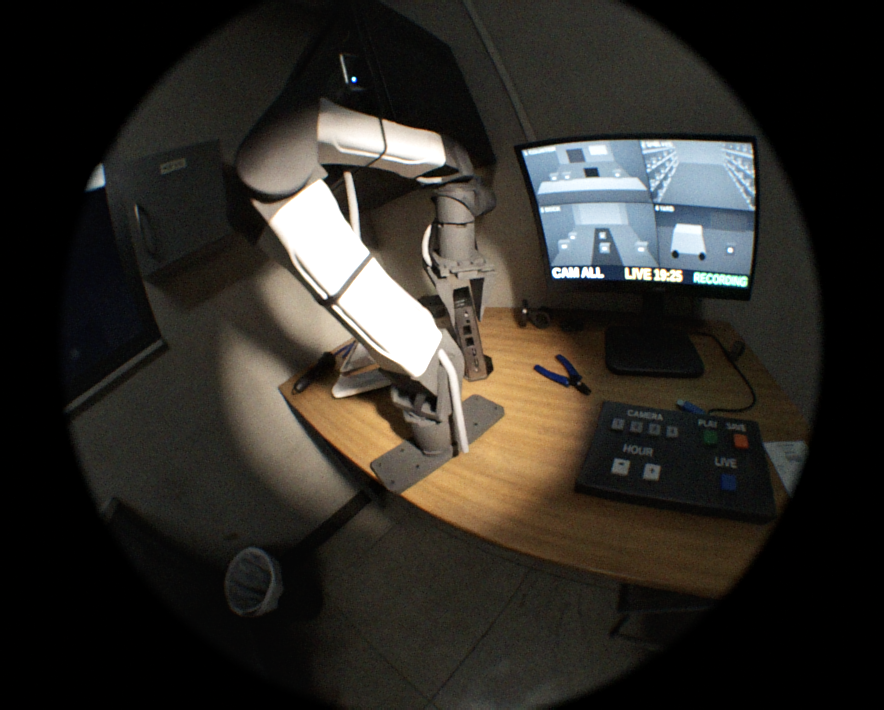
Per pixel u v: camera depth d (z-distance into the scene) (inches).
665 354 11.69
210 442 17.58
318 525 28.93
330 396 20.39
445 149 9.66
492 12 7.71
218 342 19.52
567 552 5.32
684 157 5.72
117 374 7.83
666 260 9.97
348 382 19.73
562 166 11.29
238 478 19.91
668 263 9.96
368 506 37.19
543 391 14.38
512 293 27.88
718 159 4.18
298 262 6.05
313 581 20.76
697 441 5.21
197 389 16.97
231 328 20.91
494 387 16.25
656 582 2.51
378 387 18.57
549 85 11.76
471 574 21.96
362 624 14.59
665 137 5.85
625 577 3.32
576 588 14.78
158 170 7.10
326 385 22.50
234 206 4.34
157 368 12.50
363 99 9.49
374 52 7.31
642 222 9.99
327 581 21.21
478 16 8.36
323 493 30.74
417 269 34.90
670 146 5.95
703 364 8.98
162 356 13.11
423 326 9.69
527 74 11.96
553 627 10.92
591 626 9.10
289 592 13.69
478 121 17.57
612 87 8.50
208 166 11.52
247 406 22.63
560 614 12.24
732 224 5.39
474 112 16.96
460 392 11.12
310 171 4.68
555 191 12.57
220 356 19.78
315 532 28.15
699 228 7.30
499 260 26.81
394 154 8.02
